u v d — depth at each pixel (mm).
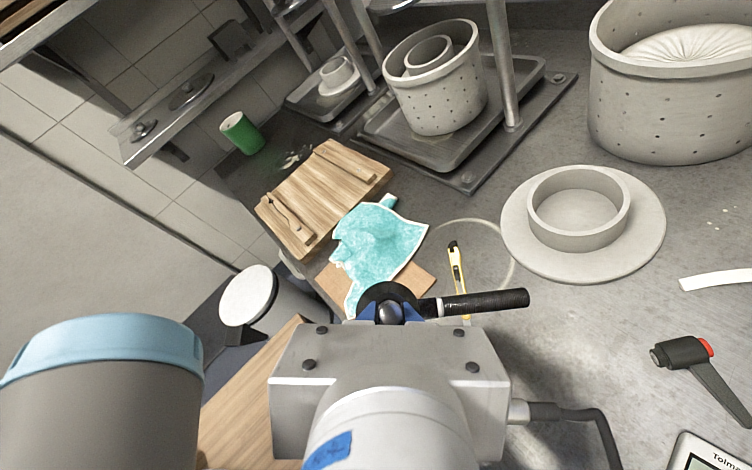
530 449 311
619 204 381
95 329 116
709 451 250
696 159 390
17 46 695
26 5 704
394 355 148
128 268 1263
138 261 1274
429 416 105
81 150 1070
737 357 289
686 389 291
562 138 505
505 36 423
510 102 499
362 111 787
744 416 261
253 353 1632
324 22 1342
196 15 1103
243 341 1171
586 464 290
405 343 158
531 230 423
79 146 1063
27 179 984
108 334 116
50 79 960
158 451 103
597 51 375
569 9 618
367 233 496
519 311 386
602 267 365
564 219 416
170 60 1112
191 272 1426
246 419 440
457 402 125
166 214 1312
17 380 103
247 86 1293
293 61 1360
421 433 97
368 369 125
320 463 94
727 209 357
